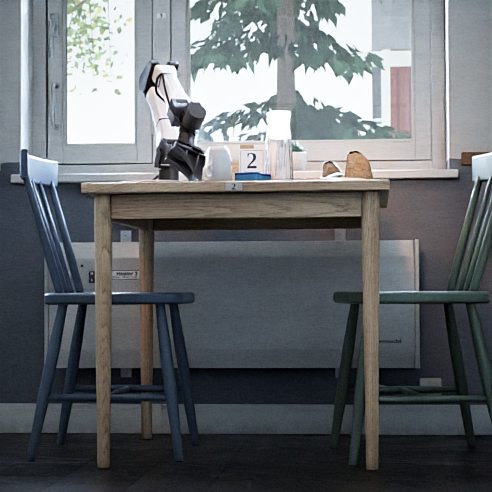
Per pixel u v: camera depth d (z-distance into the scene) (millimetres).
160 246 4490
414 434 4467
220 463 3757
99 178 4569
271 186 3593
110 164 4791
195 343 4455
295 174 4511
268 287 4440
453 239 4488
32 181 4049
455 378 4089
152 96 4301
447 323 4070
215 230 4559
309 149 4696
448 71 4508
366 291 3594
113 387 4187
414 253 4402
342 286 4419
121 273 4484
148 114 4750
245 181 3601
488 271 4475
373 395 3584
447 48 4518
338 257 4424
